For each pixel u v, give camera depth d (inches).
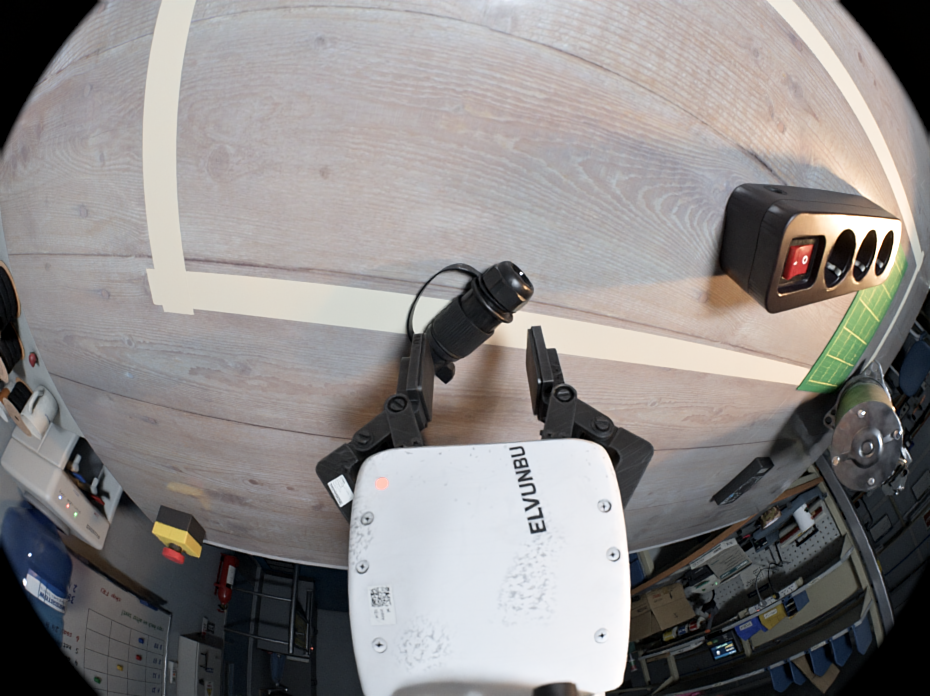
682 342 10.99
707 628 47.34
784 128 6.20
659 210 7.99
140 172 5.49
